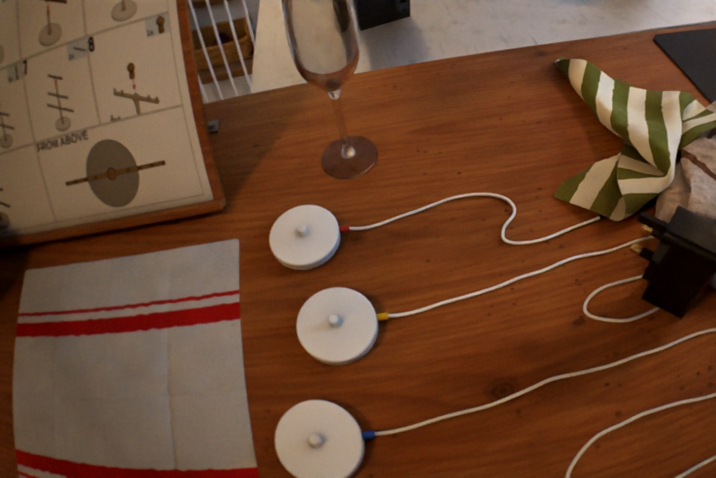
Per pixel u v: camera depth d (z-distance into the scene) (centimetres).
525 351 34.5
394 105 53.5
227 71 155.2
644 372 33.6
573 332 35.9
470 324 35.9
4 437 16.6
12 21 29.0
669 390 32.4
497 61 60.6
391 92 55.0
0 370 21.5
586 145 51.0
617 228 43.5
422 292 37.5
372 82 56.1
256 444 26.4
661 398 32.0
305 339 32.2
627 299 38.3
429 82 56.8
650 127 49.4
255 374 30.4
